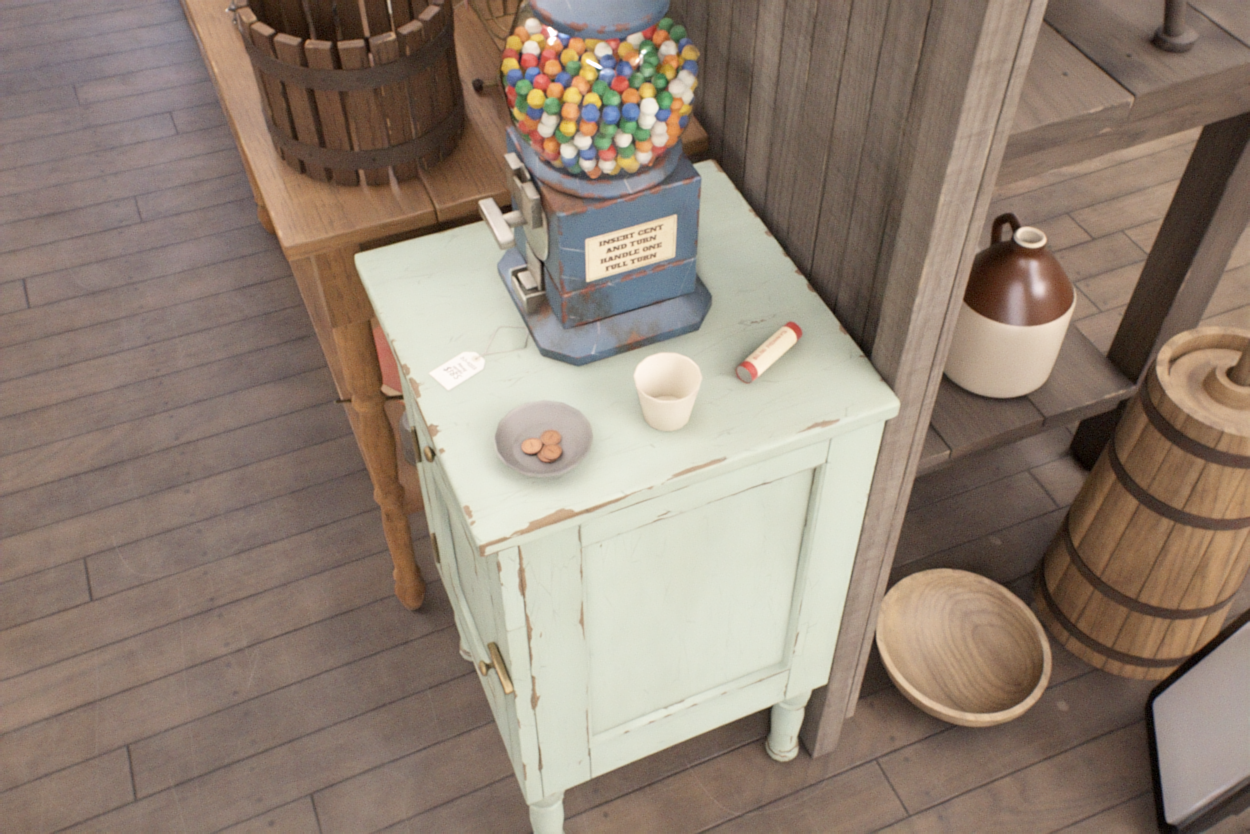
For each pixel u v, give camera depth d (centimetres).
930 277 110.0
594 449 114.7
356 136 142.7
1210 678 166.5
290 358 225.6
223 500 204.5
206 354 226.2
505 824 168.6
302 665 184.4
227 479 207.3
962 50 94.9
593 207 111.3
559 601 122.0
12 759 175.7
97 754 175.9
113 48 289.3
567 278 115.9
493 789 171.7
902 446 127.6
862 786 172.1
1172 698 173.8
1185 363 160.5
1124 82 141.9
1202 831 164.2
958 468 208.8
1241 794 154.7
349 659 185.0
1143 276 183.4
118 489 206.1
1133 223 249.7
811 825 168.5
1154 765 173.9
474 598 148.6
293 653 185.7
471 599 152.0
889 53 111.3
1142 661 180.3
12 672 184.4
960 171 101.9
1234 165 162.8
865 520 135.2
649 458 114.0
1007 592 183.8
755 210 147.4
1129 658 180.4
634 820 168.8
